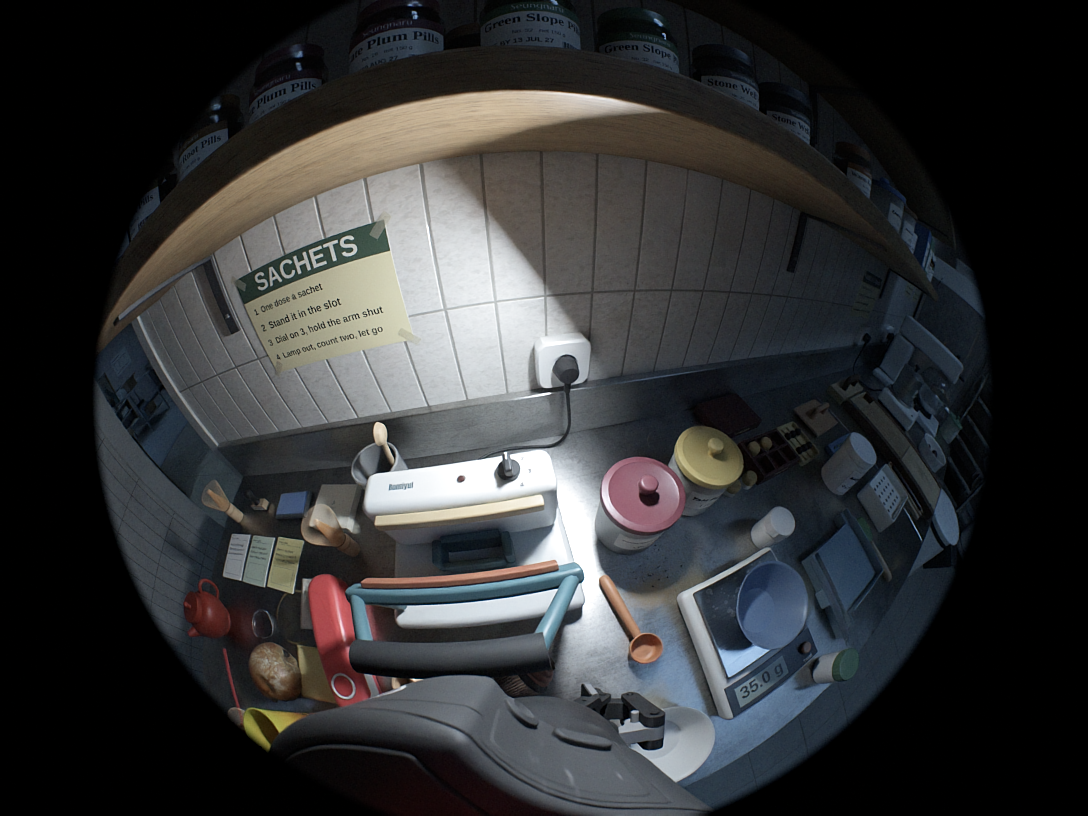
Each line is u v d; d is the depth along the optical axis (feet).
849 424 1.634
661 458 1.588
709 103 0.245
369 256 0.900
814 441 1.556
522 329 1.294
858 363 2.336
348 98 0.171
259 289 0.792
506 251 1.036
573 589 0.629
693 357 1.646
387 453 1.168
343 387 1.260
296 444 1.340
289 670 0.508
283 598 0.844
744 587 0.785
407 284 1.027
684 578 1.047
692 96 0.239
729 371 1.720
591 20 0.364
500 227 0.964
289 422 1.298
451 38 0.286
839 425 1.642
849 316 1.742
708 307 1.407
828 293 1.489
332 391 1.256
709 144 0.398
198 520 1.995
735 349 1.682
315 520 0.924
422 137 0.398
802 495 1.254
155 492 1.216
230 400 1.061
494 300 1.172
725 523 1.227
